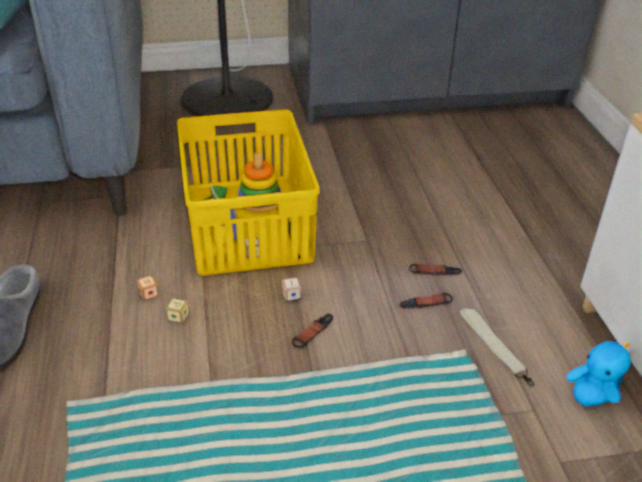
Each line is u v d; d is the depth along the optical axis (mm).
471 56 2122
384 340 1495
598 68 2183
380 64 2089
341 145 2099
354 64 2075
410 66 2108
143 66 2434
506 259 1707
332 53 2044
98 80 1529
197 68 2468
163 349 1464
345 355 1460
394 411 1342
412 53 2085
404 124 2201
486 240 1762
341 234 1771
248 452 1268
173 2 2340
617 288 1401
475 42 2098
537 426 1332
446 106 2272
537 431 1323
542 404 1372
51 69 1511
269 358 1450
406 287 1624
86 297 1579
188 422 1313
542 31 2113
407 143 2114
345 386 1383
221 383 1383
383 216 1832
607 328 1534
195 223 1549
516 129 2190
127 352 1456
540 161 2050
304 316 1546
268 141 1873
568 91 2274
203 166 1876
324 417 1329
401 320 1542
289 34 2418
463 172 1998
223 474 1233
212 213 1540
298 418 1326
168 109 2248
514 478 1232
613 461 1276
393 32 2037
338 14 1979
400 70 2110
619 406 1372
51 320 1523
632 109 2031
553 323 1543
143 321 1525
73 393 1372
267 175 1794
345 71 2083
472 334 1513
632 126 1305
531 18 2082
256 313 1550
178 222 1796
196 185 1904
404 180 1962
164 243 1731
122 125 1611
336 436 1297
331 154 2059
